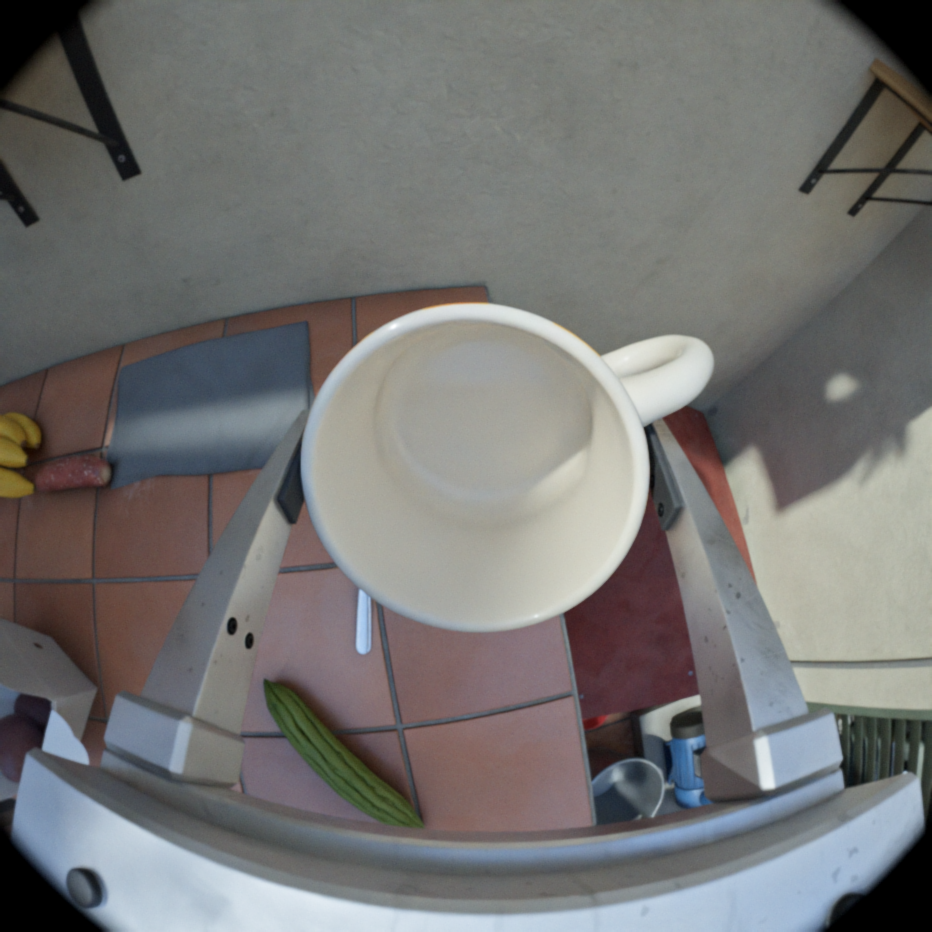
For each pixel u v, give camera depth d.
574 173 0.343
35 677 0.196
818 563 0.677
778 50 0.174
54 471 0.313
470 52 0.216
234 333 0.433
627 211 0.394
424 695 0.325
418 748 0.308
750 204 0.373
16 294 0.270
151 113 0.188
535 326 0.082
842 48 0.141
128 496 0.354
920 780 0.306
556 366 0.158
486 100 0.260
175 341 0.423
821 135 0.252
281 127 0.248
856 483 0.575
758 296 0.560
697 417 0.927
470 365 0.162
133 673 0.293
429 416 0.170
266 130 0.246
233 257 0.365
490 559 0.138
